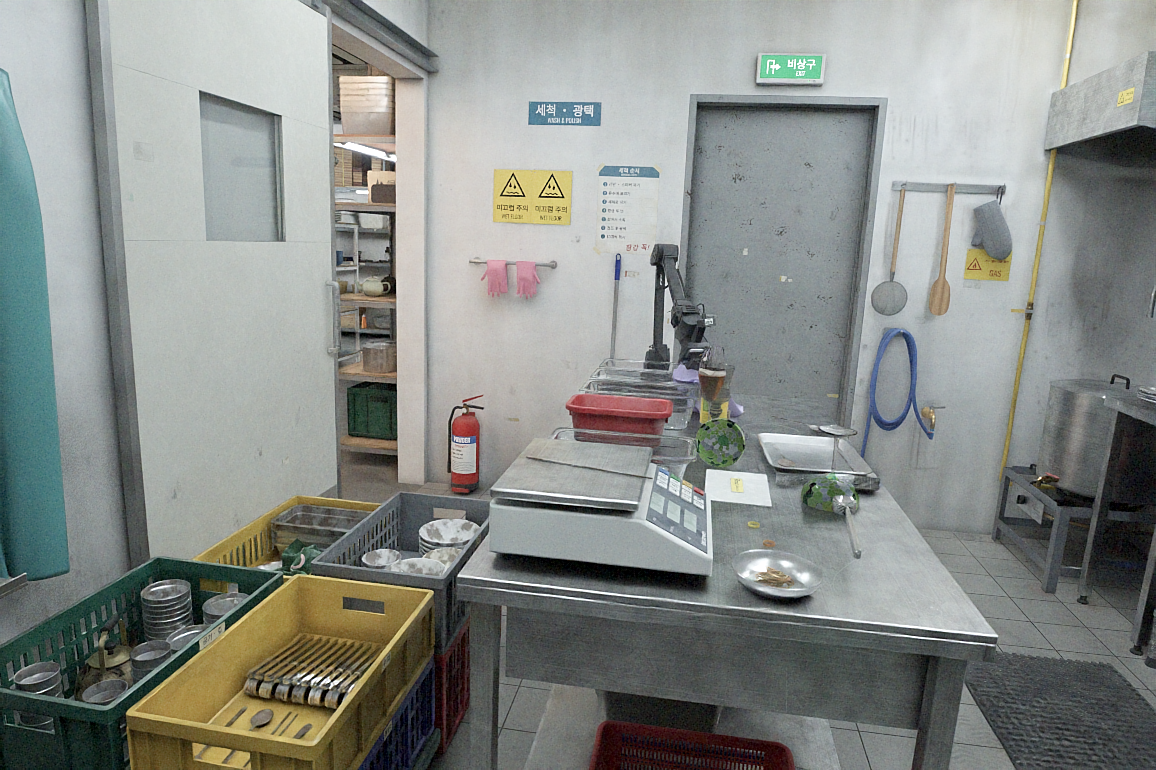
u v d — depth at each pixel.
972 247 3.313
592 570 1.090
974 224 3.294
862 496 1.474
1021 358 3.338
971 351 3.400
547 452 1.273
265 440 2.334
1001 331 3.361
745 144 3.490
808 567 1.086
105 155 1.624
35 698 1.246
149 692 1.281
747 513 1.353
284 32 2.265
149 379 1.807
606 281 3.613
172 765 1.234
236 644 1.516
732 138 3.495
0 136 1.276
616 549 1.071
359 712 1.342
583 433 1.750
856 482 1.499
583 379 3.727
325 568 1.816
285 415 2.441
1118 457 2.731
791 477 1.515
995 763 1.925
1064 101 3.018
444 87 3.560
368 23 2.782
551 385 3.761
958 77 3.190
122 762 1.276
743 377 3.704
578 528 1.074
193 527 2.013
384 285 4.354
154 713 1.281
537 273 3.661
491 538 1.100
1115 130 2.629
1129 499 2.859
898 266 3.381
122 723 1.347
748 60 3.316
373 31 2.874
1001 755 1.957
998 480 3.491
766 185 3.511
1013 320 3.344
